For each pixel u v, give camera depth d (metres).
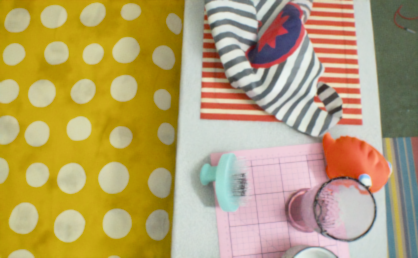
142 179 0.979
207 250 0.622
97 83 1.045
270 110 0.648
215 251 0.622
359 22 0.717
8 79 1.058
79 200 0.975
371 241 0.624
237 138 0.665
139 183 0.973
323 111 0.638
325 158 0.654
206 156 0.658
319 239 0.623
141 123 1.007
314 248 0.547
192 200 0.641
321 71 0.621
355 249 0.621
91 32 1.082
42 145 1.015
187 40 0.708
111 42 1.067
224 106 0.677
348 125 0.670
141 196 0.966
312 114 0.647
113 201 0.960
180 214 0.635
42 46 1.082
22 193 0.985
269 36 0.626
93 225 0.949
